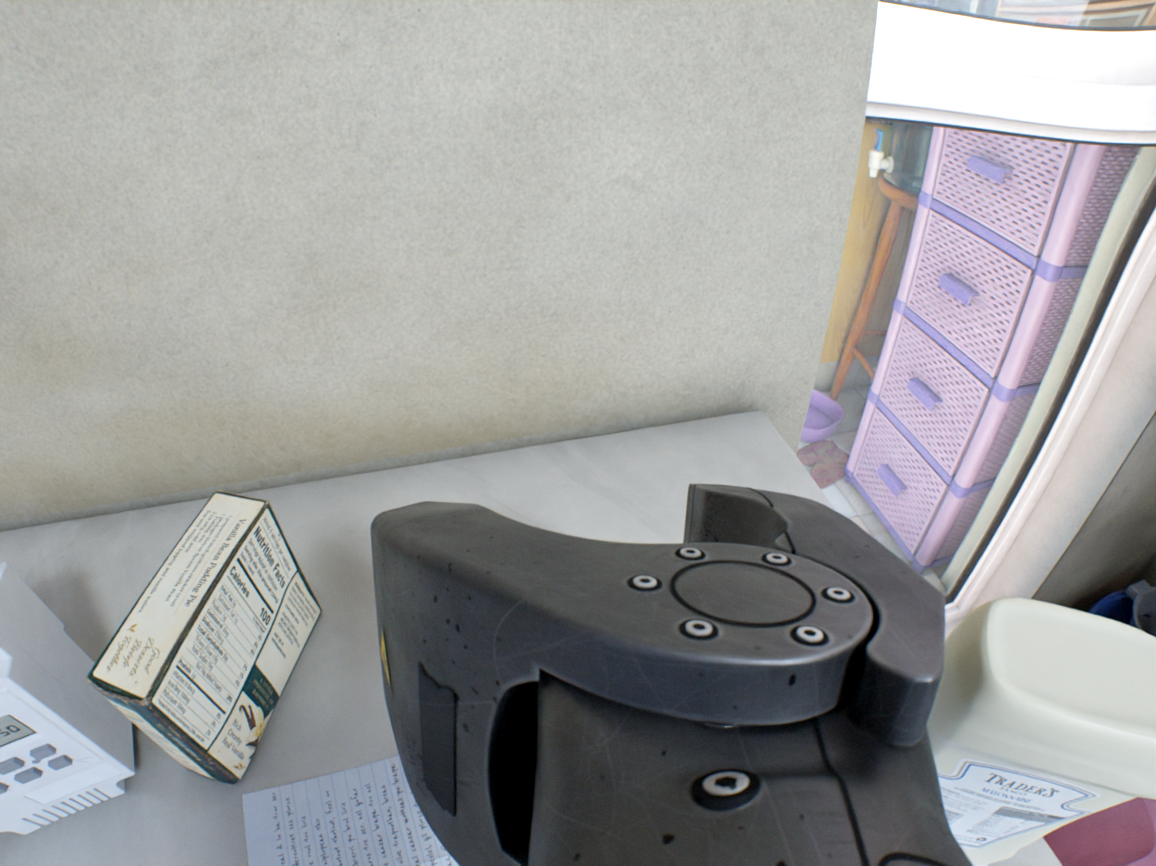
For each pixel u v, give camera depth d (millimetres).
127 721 242
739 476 395
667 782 69
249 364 354
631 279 376
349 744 260
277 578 276
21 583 197
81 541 359
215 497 264
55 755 196
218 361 347
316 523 373
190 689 208
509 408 418
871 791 62
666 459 411
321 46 254
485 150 308
